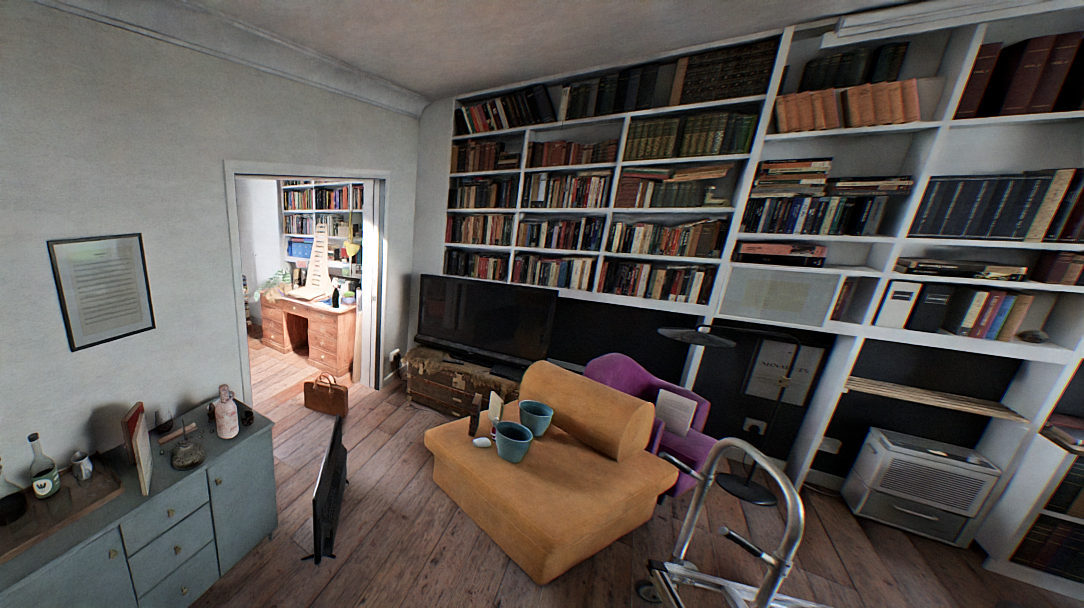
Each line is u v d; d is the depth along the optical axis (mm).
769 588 1105
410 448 2715
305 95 2178
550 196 2719
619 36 1921
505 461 1948
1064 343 1526
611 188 2619
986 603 1533
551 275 2826
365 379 3629
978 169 1659
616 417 1870
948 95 1581
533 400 2289
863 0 1564
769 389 2282
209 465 1528
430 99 3095
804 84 1890
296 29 1743
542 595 1681
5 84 1172
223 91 1767
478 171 3027
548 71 2462
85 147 1372
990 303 1609
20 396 1346
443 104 3087
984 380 1761
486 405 2840
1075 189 1423
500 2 1550
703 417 2223
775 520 1998
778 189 1973
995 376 1738
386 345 3510
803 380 2175
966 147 1668
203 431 1727
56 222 1343
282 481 2438
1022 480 1601
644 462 1899
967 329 1665
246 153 1929
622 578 1738
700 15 1698
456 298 3085
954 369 1815
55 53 1255
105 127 1411
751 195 2043
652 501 1912
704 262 2373
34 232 1297
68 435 1495
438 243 3389
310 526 2092
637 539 1931
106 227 1475
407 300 3695
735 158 2048
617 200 2465
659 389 2368
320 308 3798
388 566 1846
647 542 1912
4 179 1211
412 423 3014
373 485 2377
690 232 2250
